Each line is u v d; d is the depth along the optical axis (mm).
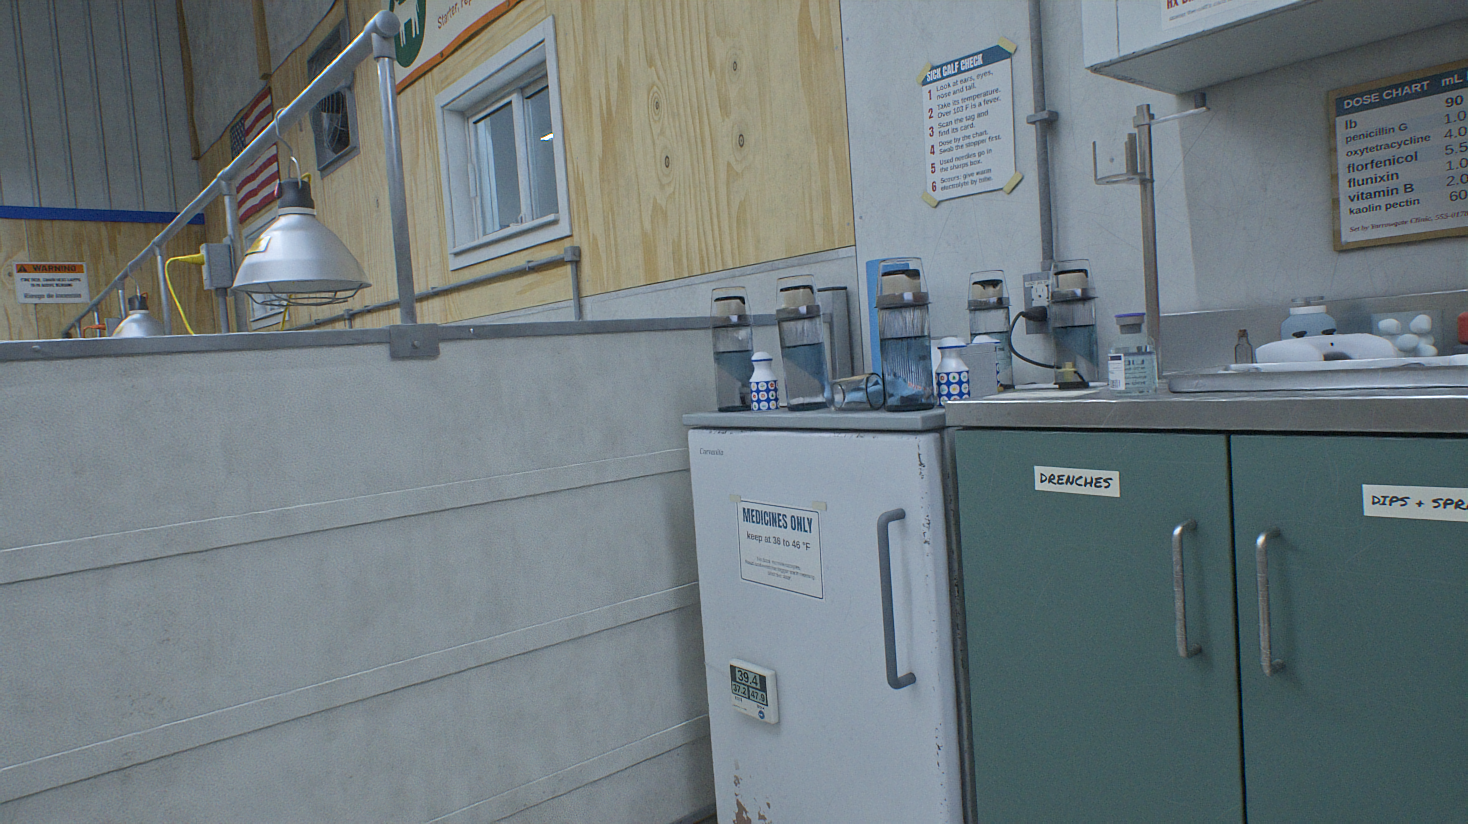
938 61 1919
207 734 1318
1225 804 1005
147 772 1275
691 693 1880
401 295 1508
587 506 1725
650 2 2669
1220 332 1521
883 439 1317
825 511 1422
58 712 1211
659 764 1828
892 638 1279
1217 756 1007
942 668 1290
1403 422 844
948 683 1298
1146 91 1593
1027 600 1176
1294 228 1436
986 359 1443
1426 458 836
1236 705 987
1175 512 1018
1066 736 1150
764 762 1596
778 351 2039
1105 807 1117
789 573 1499
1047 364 1660
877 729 1378
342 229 5003
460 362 1568
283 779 1386
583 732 1718
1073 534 1117
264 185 6115
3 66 6936
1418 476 842
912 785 1334
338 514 1434
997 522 1200
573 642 1705
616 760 1758
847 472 1378
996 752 1235
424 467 1527
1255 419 942
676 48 2595
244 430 1354
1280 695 951
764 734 1588
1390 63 1322
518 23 3284
